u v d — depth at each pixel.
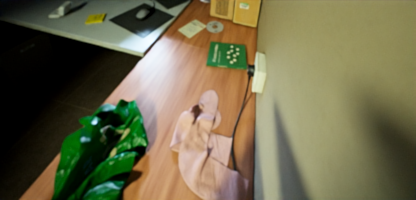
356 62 0.119
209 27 0.996
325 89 0.155
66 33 0.762
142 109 0.542
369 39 0.110
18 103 1.121
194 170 0.425
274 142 0.299
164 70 0.685
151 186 0.396
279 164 0.254
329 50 0.158
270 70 0.435
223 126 0.534
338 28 0.149
